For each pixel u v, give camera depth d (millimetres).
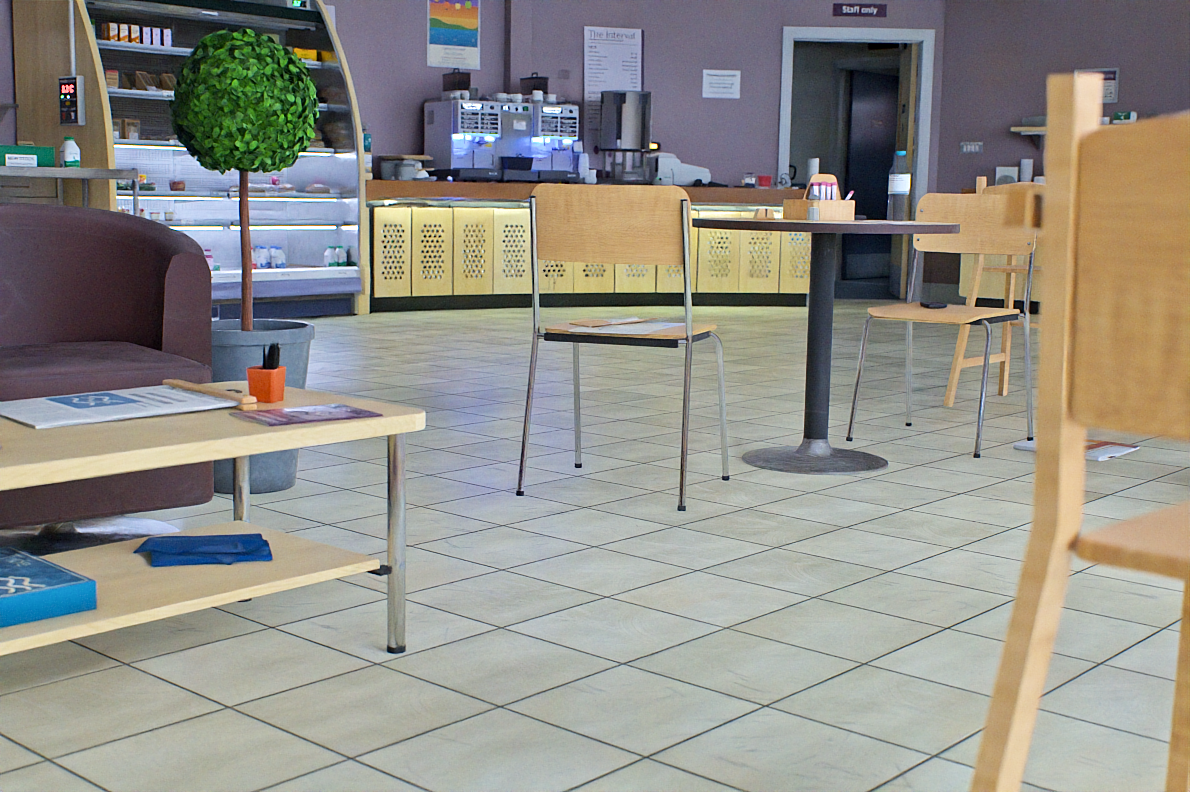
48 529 3270
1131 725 2288
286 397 2660
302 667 2488
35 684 2378
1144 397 1059
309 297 9103
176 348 3361
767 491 4052
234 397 2505
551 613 2836
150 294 3441
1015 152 11170
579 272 10364
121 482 3051
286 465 3923
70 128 8244
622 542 3426
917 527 3643
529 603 2903
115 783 1991
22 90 8563
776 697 2385
